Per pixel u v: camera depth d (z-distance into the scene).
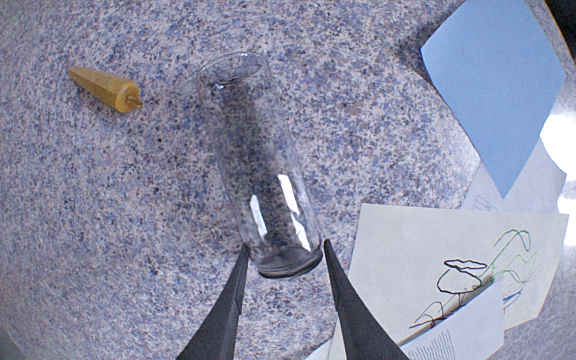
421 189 0.198
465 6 0.185
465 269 0.202
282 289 0.201
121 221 0.196
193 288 0.201
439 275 0.202
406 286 0.202
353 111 0.193
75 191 0.194
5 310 0.205
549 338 0.223
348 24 0.188
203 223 0.197
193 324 0.203
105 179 0.194
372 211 0.197
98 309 0.203
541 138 0.196
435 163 0.196
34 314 0.205
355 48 0.190
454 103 0.192
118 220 0.196
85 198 0.195
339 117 0.193
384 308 0.203
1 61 0.180
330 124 0.193
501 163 0.196
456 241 0.200
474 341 0.210
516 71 0.191
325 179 0.196
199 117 0.192
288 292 0.202
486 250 0.201
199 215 0.197
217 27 0.187
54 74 0.186
